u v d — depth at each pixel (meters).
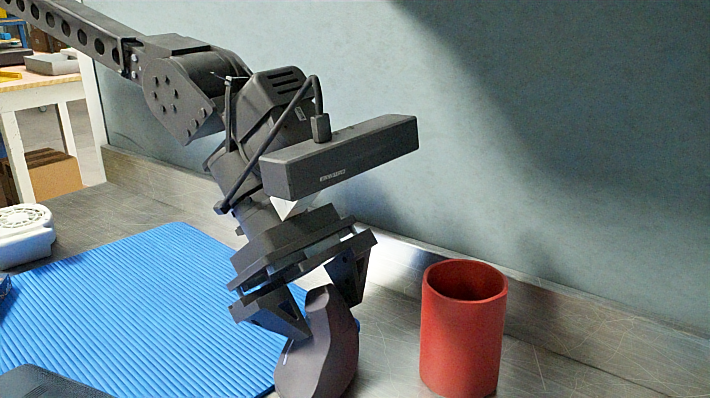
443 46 0.465
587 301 0.438
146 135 0.797
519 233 0.476
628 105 0.391
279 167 0.328
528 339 0.482
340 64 0.539
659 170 0.392
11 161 1.914
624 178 0.408
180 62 0.447
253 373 0.445
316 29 0.543
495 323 0.397
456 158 0.491
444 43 0.464
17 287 0.573
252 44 0.605
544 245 0.465
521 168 0.456
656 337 0.412
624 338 0.428
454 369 0.408
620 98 0.393
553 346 0.469
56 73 2.006
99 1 0.764
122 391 0.427
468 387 0.411
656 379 0.422
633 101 0.388
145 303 0.542
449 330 0.396
